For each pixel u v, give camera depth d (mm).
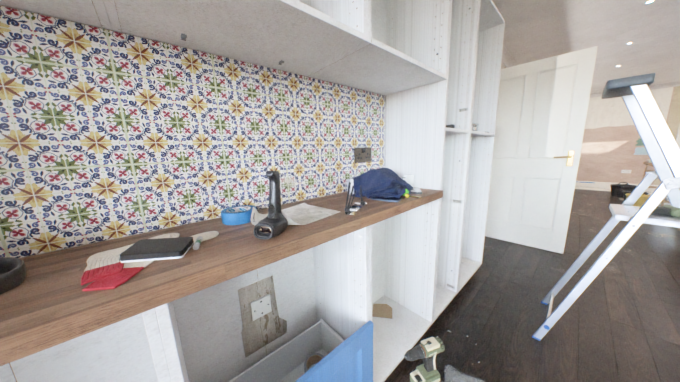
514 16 2019
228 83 740
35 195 496
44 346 290
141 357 650
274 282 930
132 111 590
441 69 1034
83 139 536
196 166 706
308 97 957
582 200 4247
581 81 1925
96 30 529
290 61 779
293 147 936
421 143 1183
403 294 1404
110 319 332
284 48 681
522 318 1393
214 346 792
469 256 1984
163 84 627
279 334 1008
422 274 1275
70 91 513
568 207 2105
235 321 834
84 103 530
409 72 931
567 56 1965
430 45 1056
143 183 623
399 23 1160
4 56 447
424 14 1056
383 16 1196
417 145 1203
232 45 649
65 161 521
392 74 950
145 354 656
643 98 890
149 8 472
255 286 901
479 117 1770
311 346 1019
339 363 710
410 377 1027
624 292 1590
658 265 1916
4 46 446
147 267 434
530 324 1343
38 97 483
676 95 4389
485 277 1853
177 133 662
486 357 1143
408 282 1360
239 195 808
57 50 493
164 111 636
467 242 1981
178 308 701
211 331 779
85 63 524
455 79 1342
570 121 2012
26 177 485
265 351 939
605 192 4865
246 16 515
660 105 4552
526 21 2105
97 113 547
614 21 2129
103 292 356
